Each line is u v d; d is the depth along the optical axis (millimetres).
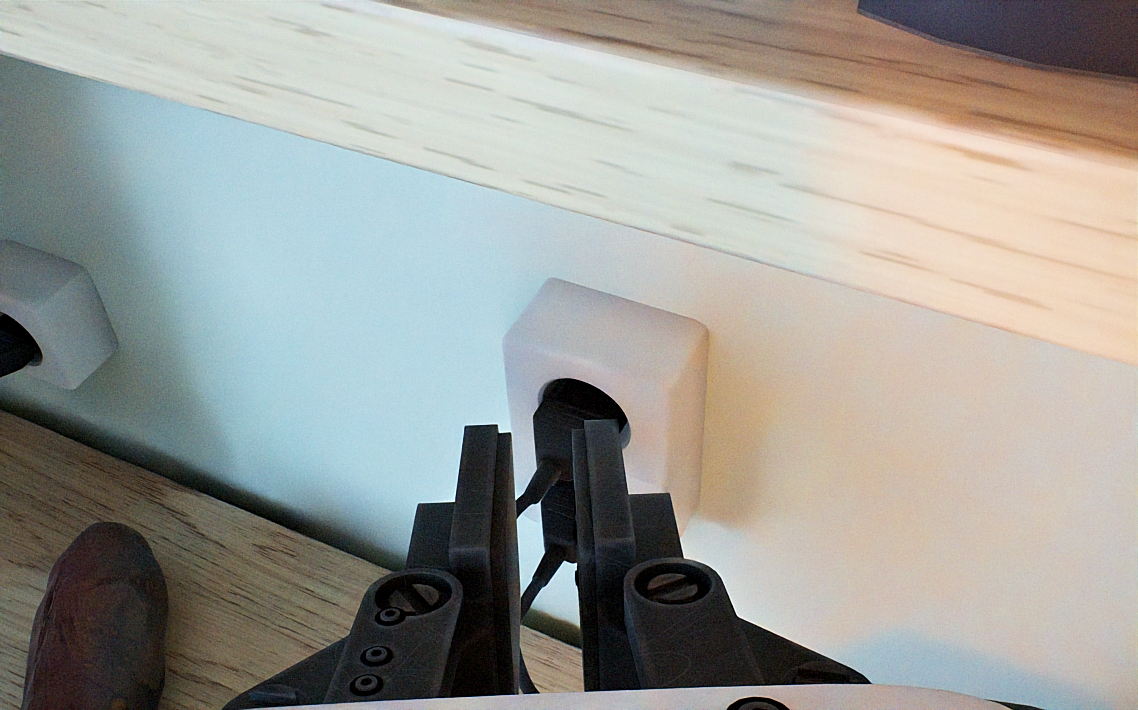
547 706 116
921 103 109
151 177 593
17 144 628
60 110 591
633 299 494
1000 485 468
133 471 772
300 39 136
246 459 743
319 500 735
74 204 641
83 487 765
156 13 144
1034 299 114
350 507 722
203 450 762
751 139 117
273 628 685
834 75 113
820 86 112
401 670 134
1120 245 106
